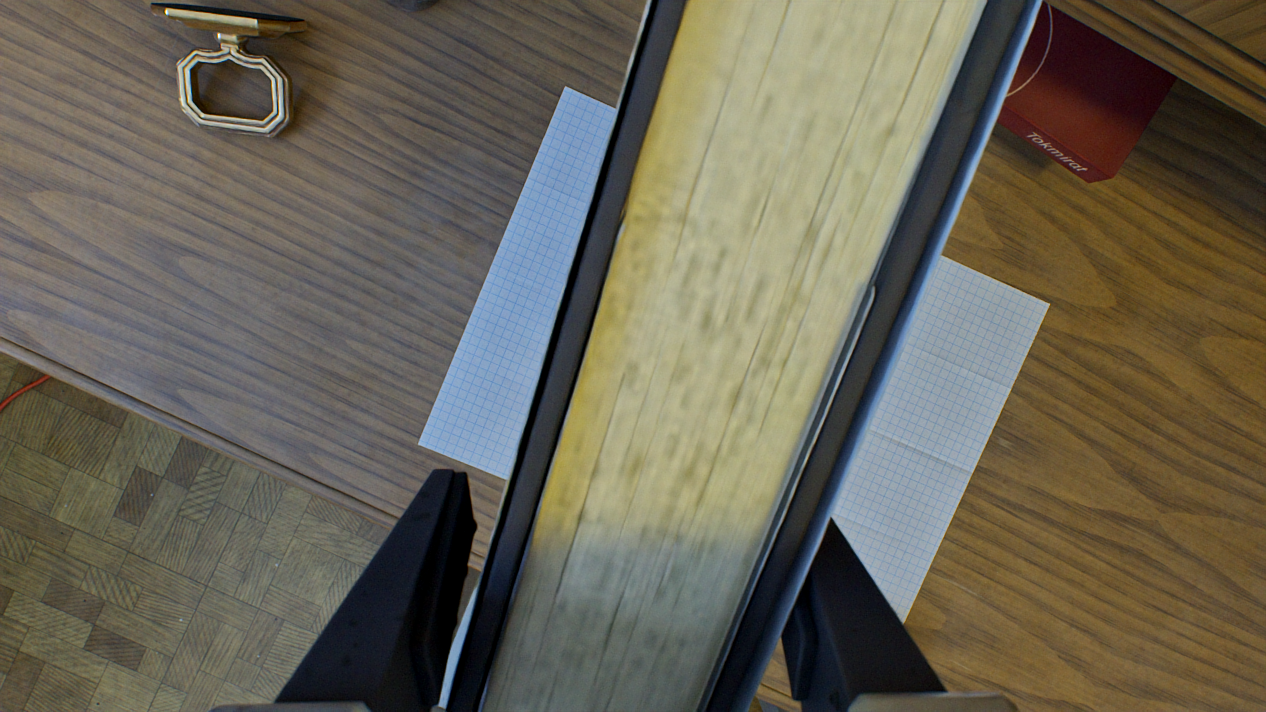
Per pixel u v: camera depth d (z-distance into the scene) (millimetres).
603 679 110
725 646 107
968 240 461
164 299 438
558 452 100
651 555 105
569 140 442
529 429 123
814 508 99
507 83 438
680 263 94
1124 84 393
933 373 466
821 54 87
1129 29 287
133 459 1111
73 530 1115
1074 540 481
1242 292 473
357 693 87
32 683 1130
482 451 455
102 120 428
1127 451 478
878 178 91
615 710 112
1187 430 479
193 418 444
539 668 110
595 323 93
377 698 86
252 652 1145
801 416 99
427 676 102
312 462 450
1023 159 459
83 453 1106
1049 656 487
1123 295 469
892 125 89
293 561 1137
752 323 96
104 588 1124
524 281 448
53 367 438
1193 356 475
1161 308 471
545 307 450
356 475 452
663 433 100
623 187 88
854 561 106
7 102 424
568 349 93
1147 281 469
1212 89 295
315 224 439
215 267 438
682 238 93
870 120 89
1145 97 394
